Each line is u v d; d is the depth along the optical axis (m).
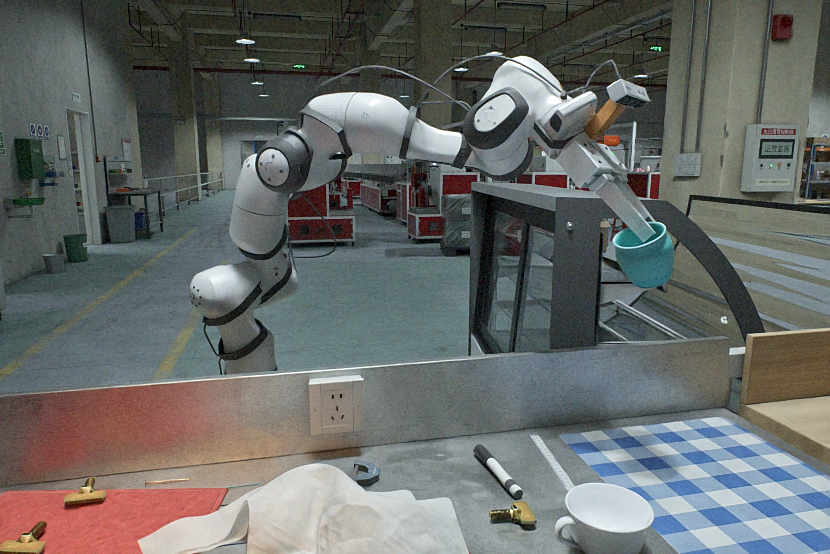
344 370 0.925
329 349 4.140
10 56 6.593
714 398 1.104
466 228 8.286
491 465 0.872
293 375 0.907
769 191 4.217
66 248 7.796
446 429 0.985
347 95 1.041
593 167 0.854
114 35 10.900
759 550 0.699
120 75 11.202
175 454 0.887
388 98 1.032
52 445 0.843
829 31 15.085
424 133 1.078
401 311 5.214
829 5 14.946
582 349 1.021
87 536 0.720
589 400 1.040
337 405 0.903
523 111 0.919
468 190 9.673
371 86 21.844
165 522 0.748
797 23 4.132
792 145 4.185
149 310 5.248
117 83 10.967
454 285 6.337
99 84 9.853
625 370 1.046
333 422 0.907
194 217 14.507
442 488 0.834
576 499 0.725
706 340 1.076
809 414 1.082
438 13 12.737
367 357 3.969
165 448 0.882
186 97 20.462
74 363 3.848
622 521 0.724
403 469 0.886
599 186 0.866
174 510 0.774
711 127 4.293
